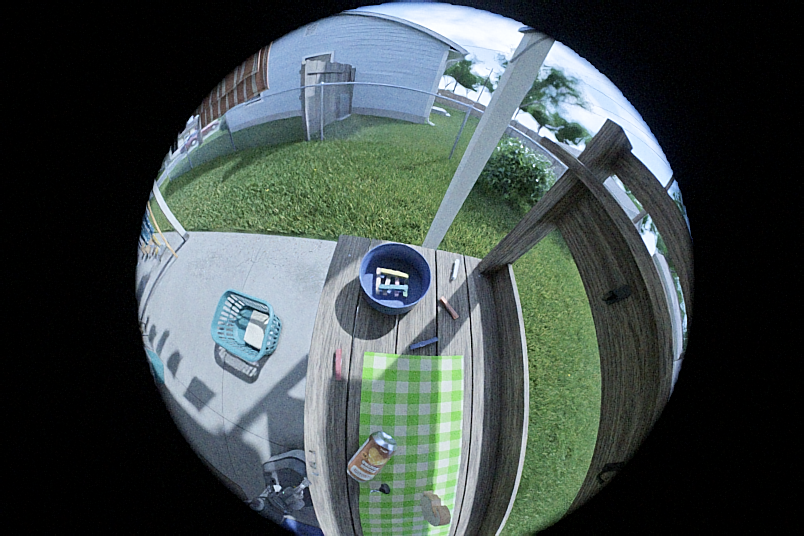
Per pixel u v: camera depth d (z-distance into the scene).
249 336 0.809
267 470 0.325
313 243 1.356
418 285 0.459
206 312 0.766
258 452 0.470
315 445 0.225
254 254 1.144
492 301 0.507
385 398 0.320
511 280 0.447
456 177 0.729
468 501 0.197
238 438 0.446
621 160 0.098
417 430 0.298
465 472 0.254
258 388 0.738
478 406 0.353
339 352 0.331
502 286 0.485
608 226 0.166
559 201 0.245
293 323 1.036
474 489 0.223
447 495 0.209
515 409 0.312
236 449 0.371
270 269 1.143
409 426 0.300
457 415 0.332
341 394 0.302
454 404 0.345
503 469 0.241
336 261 0.438
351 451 0.241
